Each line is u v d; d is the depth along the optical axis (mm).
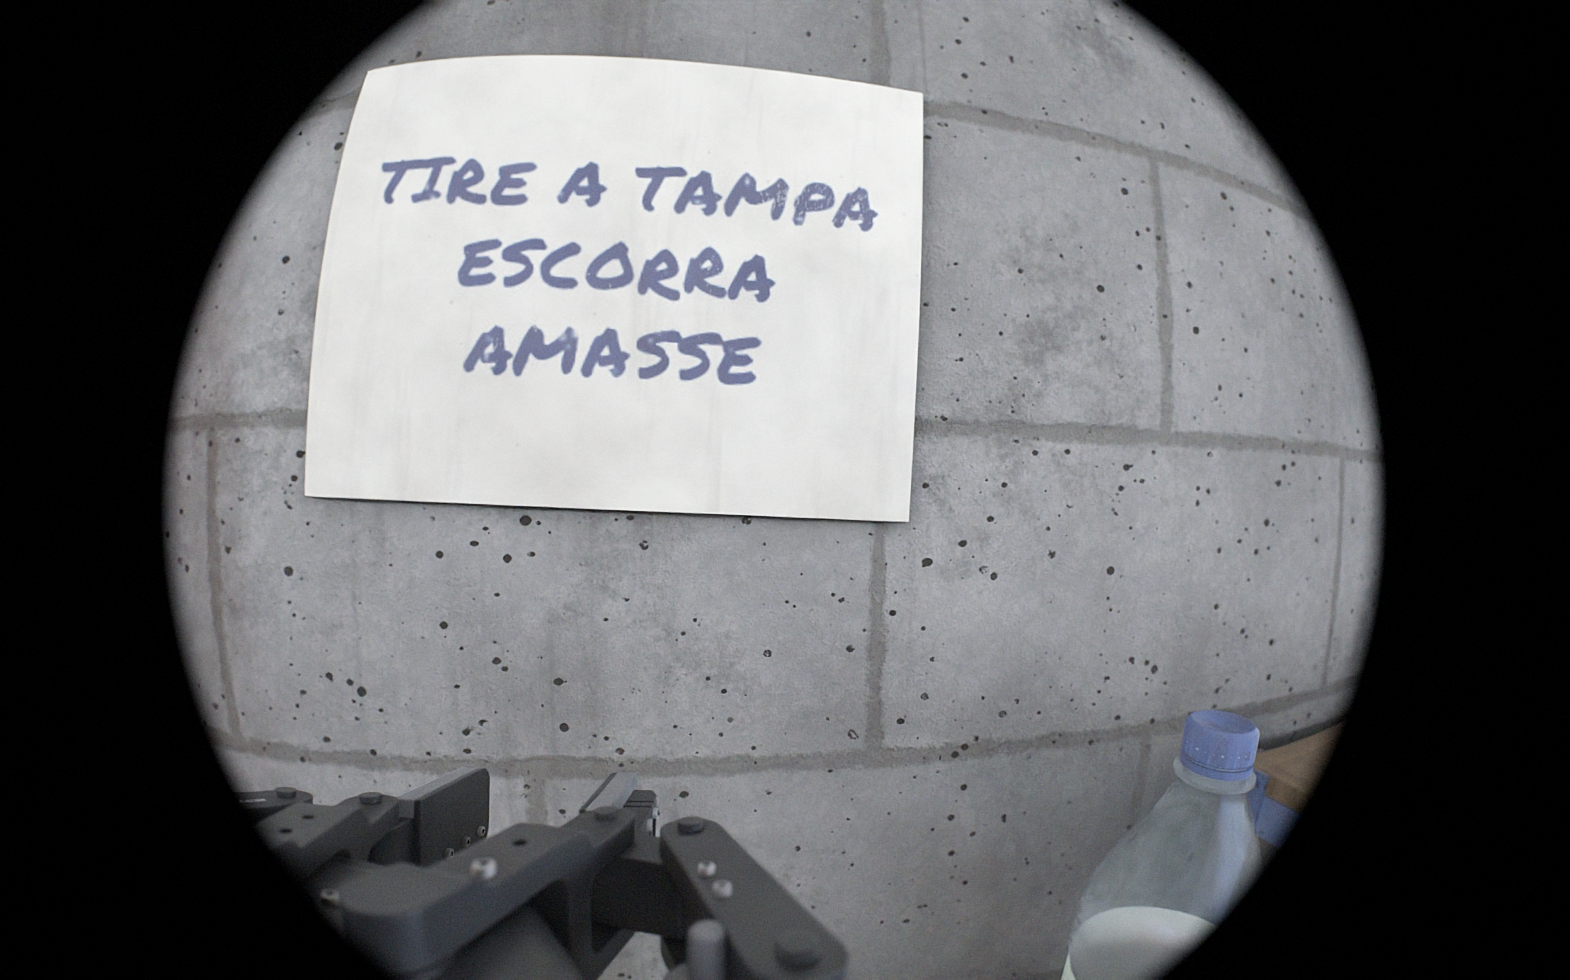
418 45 266
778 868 310
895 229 296
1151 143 323
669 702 299
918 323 299
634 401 283
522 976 51
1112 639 331
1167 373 329
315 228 265
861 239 294
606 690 294
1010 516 319
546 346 276
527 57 268
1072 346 320
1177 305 328
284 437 268
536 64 268
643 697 297
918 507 312
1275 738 355
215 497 263
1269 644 349
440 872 59
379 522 276
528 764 291
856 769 313
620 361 281
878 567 310
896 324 298
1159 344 327
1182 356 330
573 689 292
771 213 287
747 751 305
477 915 58
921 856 321
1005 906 330
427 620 282
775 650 305
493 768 288
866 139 292
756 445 291
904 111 294
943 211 307
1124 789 337
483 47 271
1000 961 332
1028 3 309
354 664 277
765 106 285
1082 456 323
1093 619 328
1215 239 331
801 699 308
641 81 276
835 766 312
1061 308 318
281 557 270
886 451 300
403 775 282
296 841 63
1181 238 328
